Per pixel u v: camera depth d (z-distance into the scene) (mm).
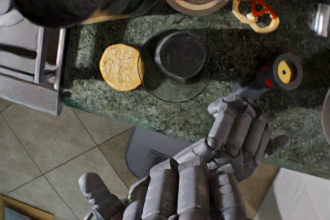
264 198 1490
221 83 414
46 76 440
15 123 1620
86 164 1624
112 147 1552
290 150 430
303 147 425
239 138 242
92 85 450
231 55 397
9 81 467
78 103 470
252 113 252
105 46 425
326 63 375
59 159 1648
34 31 444
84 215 1772
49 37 443
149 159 1207
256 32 380
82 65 442
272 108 413
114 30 414
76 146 1593
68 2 310
